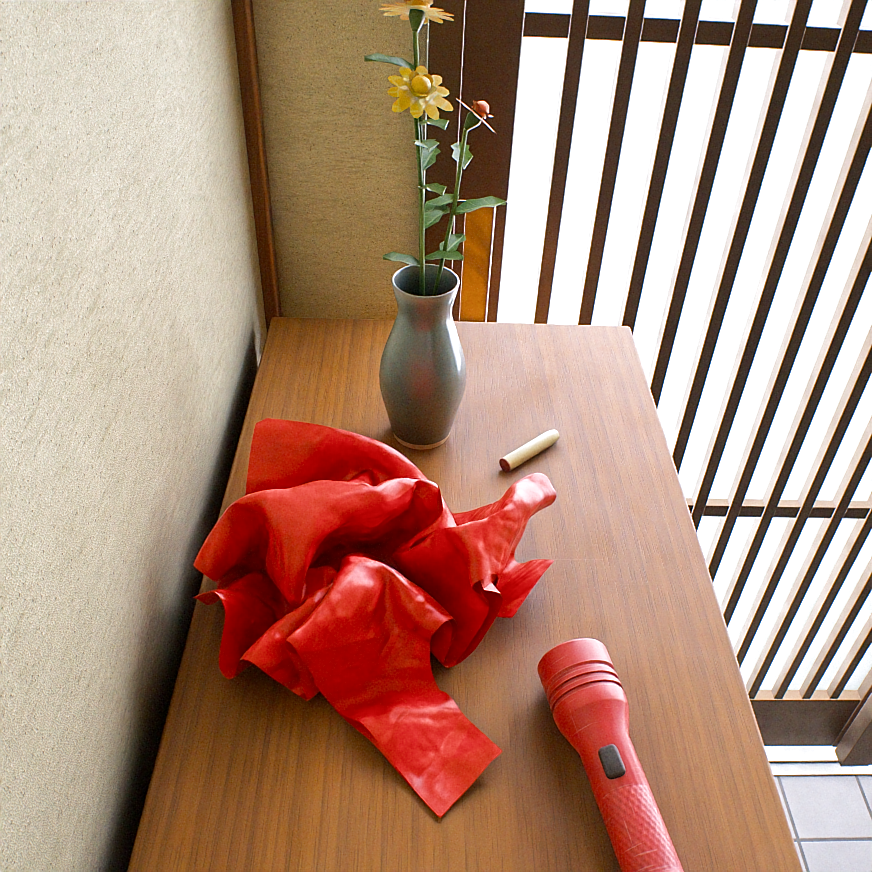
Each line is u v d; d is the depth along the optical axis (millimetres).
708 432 1202
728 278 1019
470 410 799
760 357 1119
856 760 1673
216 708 550
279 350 862
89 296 452
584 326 919
